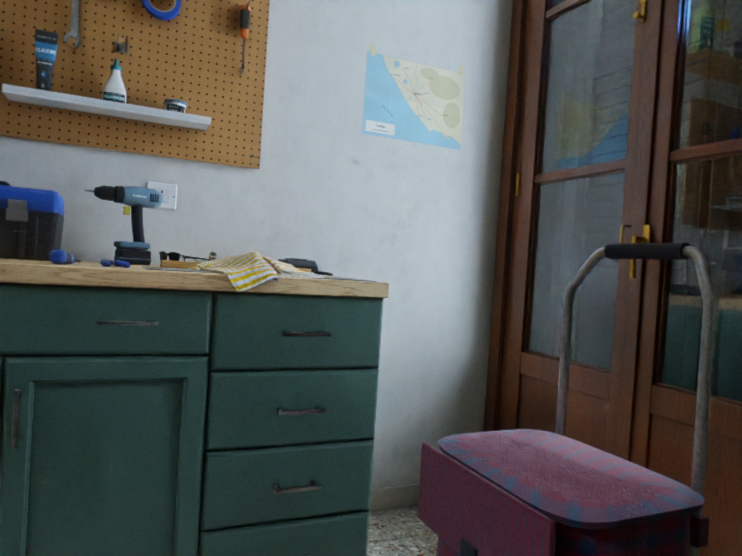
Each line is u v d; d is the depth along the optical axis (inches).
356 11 81.69
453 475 32.39
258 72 75.49
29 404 47.16
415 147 86.50
